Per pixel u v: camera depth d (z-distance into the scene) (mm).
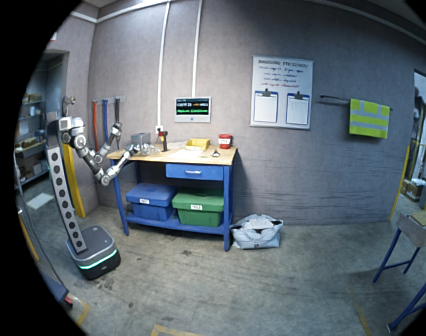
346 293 1323
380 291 1248
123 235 1946
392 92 1865
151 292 1298
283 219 2383
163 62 1910
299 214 2357
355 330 938
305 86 1925
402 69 1758
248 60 1888
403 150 2060
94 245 1350
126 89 2001
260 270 1679
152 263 1629
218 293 1398
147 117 2094
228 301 1325
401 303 1033
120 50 1854
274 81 1928
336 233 2205
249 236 2011
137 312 1069
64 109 1050
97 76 1945
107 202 2457
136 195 1921
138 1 1649
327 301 1277
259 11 1711
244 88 1976
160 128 2117
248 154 2173
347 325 1004
